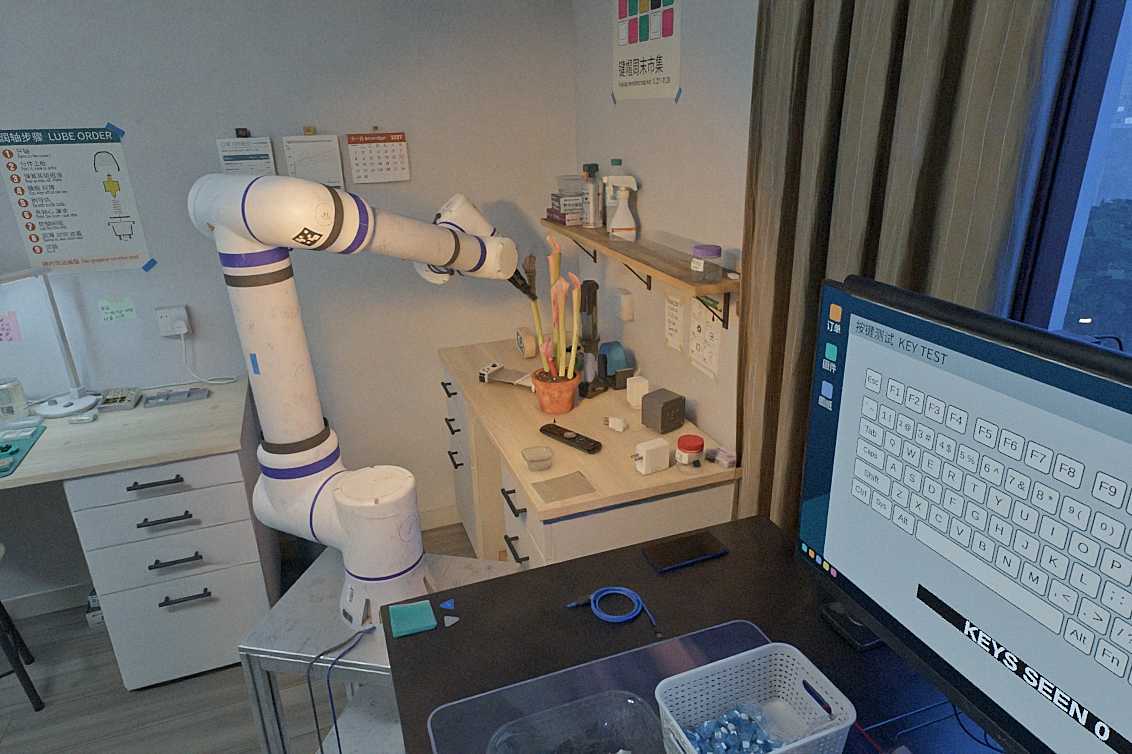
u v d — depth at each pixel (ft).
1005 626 2.438
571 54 8.077
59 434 6.656
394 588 4.736
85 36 6.602
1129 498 1.997
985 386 2.362
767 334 4.847
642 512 5.550
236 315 4.412
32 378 7.349
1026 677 2.390
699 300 5.734
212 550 6.687
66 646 7.616
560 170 8.466
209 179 4.217
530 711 3.488
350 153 7.589
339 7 7.179
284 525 4.910
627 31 6.787
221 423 6.774
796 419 4.699
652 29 6.337
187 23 6.816
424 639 3.985
